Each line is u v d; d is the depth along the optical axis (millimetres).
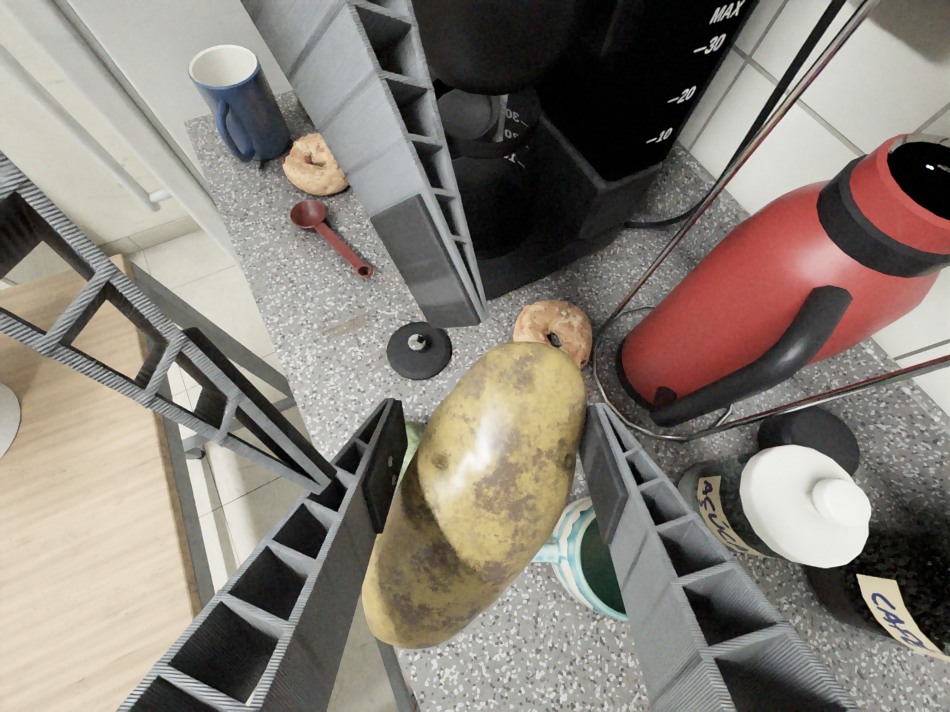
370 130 70
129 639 371
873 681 314
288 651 51
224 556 1101
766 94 328
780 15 297
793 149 328
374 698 999
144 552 398
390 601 95
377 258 441
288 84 568
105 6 419
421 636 96
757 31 314
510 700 299
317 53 65
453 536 88
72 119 512
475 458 88
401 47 69
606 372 403
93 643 369
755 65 326
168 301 598
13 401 442
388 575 95
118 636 372
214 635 56
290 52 68
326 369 390
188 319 650
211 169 477
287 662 50
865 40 264
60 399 451
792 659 51
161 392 485
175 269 1433
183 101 524
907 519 362
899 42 251
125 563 394
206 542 1111
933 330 300
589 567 327
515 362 91
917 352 315
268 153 475
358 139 73
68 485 418
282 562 66
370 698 999
